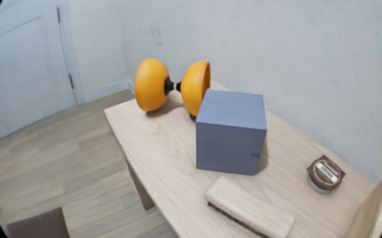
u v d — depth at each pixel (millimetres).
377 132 248
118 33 1355
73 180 824
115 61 1453
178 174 325
